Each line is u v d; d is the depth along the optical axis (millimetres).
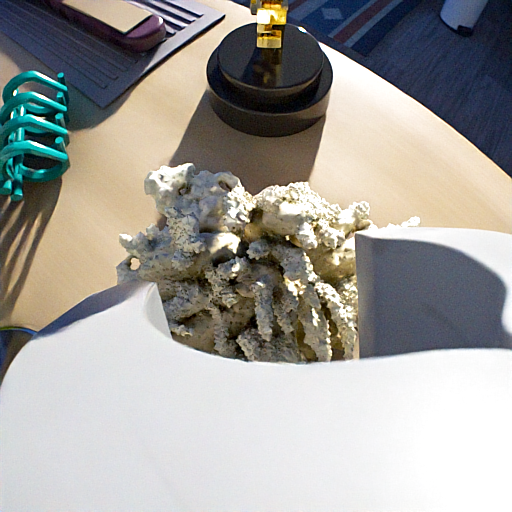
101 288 178
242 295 127
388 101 202
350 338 127
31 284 180
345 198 186
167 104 206
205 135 199
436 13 1236
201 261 127
